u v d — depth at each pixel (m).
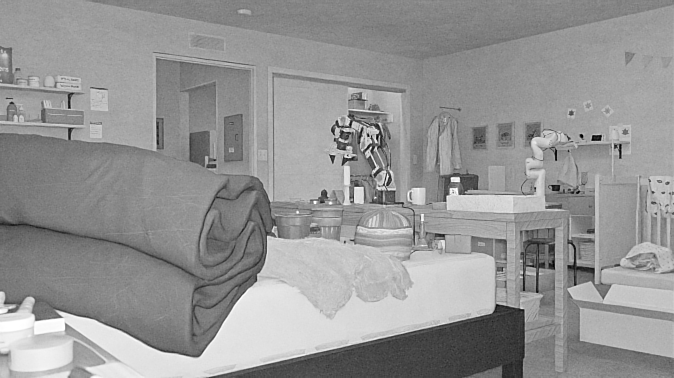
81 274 1.373
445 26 6.082
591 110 5.982
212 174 1.388
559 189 6.090
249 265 1.631
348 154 3.606
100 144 1.444
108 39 5.303
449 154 7.037
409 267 2.134
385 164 8.060
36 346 0.837
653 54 5.506
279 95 6.435
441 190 7.476
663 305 3.295
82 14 5.165
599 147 5.922
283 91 6.475
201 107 9.755
